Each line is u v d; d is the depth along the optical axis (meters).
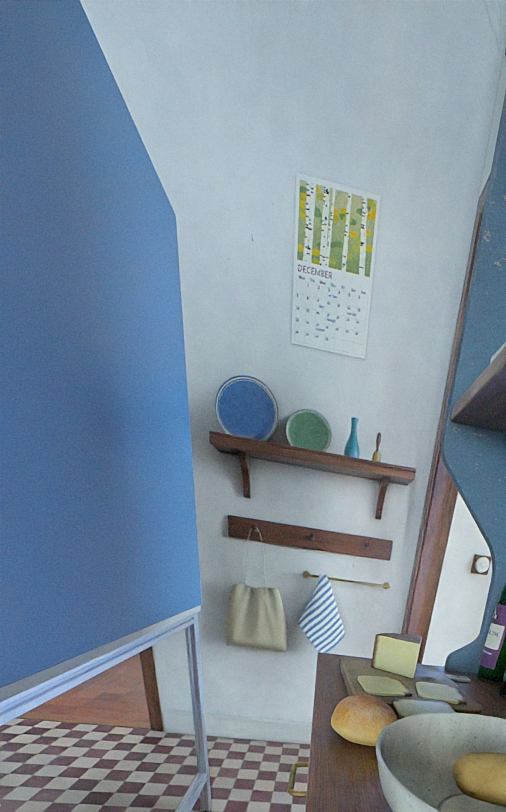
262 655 2.137
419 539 1.789
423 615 1.931
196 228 1.369
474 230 1.336
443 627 2.133
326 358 1.560
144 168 0.733
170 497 0.968
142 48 1.185
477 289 0.549
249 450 1.560
